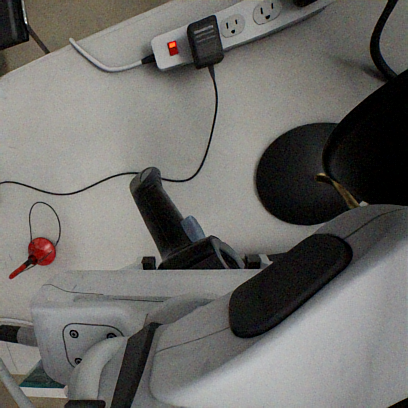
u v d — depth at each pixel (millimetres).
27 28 851
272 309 62
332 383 53
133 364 84
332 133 224
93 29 1142
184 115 508
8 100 621
